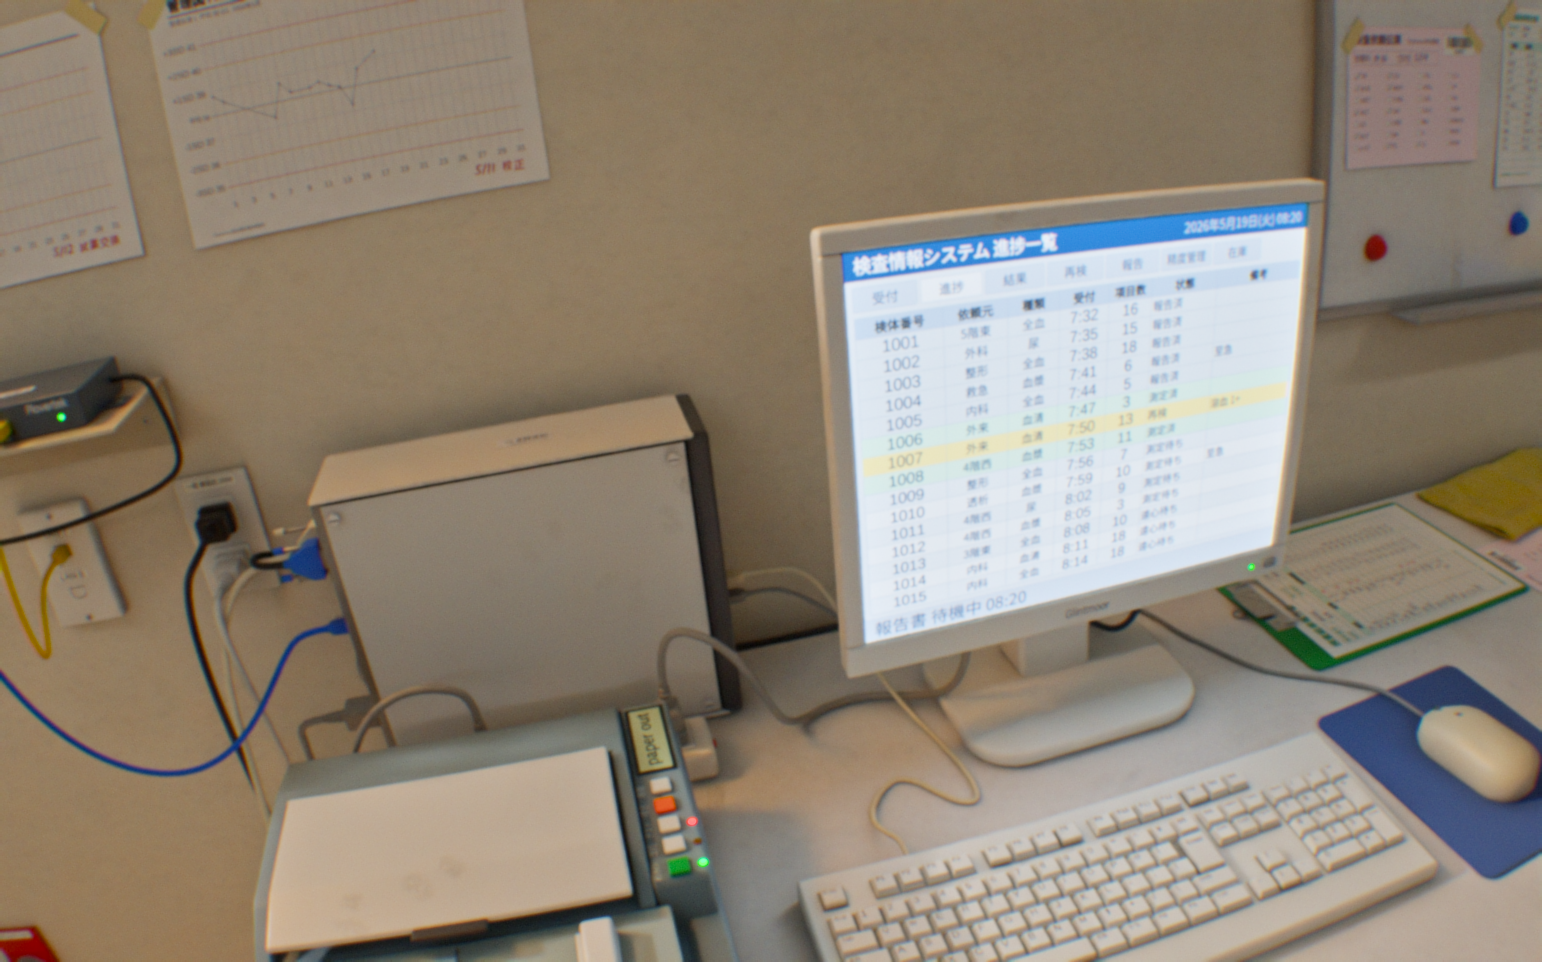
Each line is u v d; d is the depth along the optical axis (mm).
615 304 867
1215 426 779
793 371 926
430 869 586
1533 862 616
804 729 887
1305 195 712
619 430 816
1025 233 679
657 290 870
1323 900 616
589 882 579
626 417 840
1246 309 743
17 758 901
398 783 660
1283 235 725
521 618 829
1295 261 736
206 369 806
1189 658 912
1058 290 702
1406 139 954
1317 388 1070
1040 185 906
